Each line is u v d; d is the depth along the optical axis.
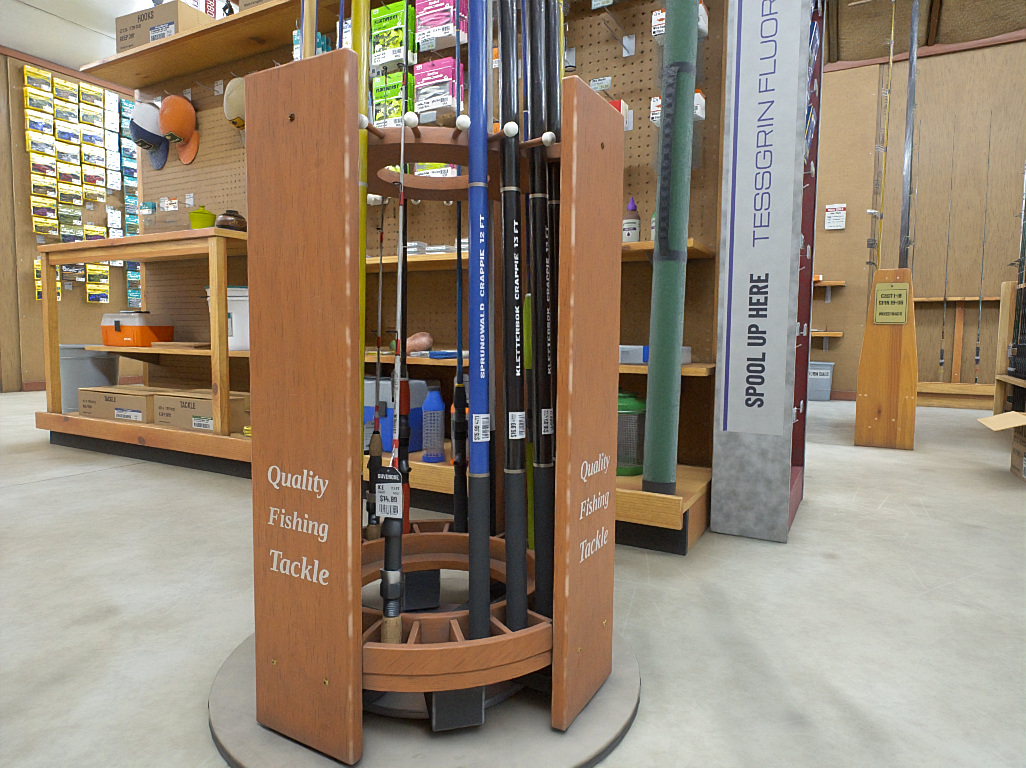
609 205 0.771
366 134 0.706
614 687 0.836
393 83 1.974
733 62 1.467
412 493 1.738
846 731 0.779
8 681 0.869
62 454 2.415
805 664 0.936
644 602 1.146
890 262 4.560
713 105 1.683
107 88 5.132
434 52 1.884
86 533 1.495
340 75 0.619
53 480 2.006
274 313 0.685
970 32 4.187
